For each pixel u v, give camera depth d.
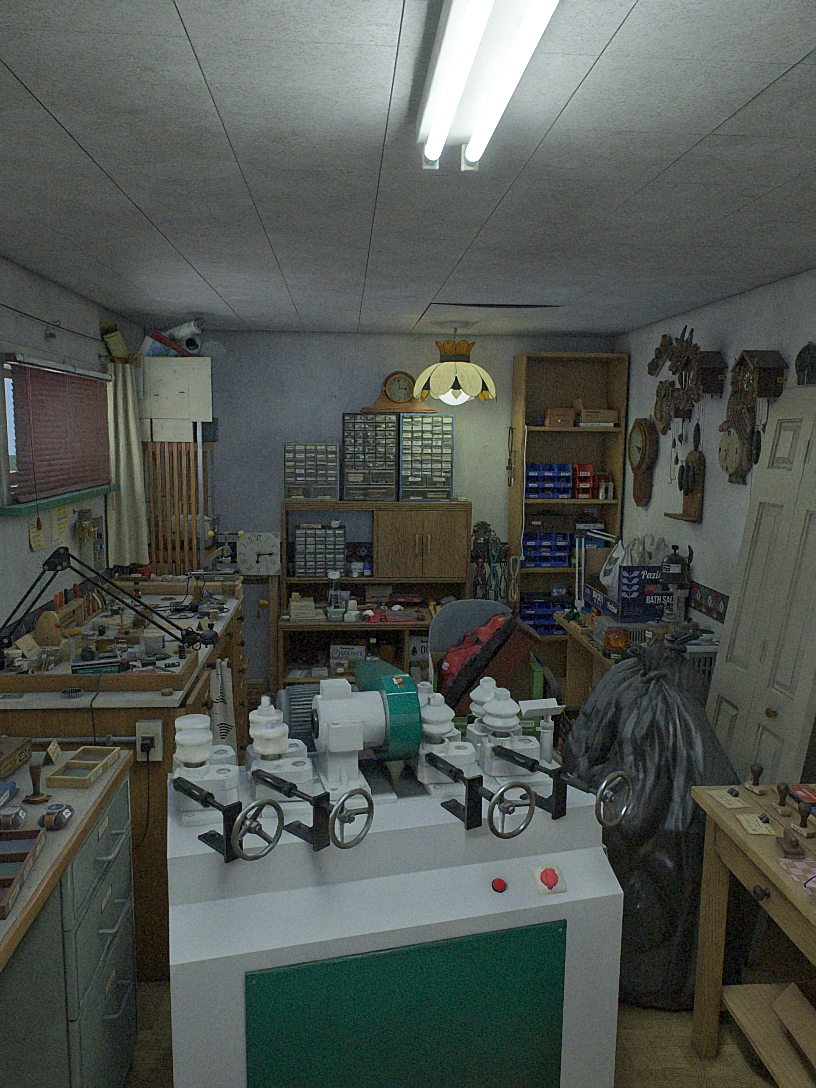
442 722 2.002
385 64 1.269
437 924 1.758
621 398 4.633
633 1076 2.190
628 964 2.415
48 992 1.658
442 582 4.714
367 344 4.788
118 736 2.427
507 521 4.995
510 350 4.852
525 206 2.060
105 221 2.257
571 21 1.129
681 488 3.783
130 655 2.813
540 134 1.560
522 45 1.015
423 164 1.473
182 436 4.095
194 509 4.158
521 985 1.826
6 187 1.945
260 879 1.747
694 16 1.112
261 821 1.846
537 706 2.186
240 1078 1.683
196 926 1.677
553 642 5.081
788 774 2.564
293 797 1.908
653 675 2.528
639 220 2.188
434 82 1.219
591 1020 1.903
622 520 4.728
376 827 1.824
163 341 4.082
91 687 2.456
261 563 4.436
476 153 1.406
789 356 2.957
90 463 3.550
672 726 2.451
